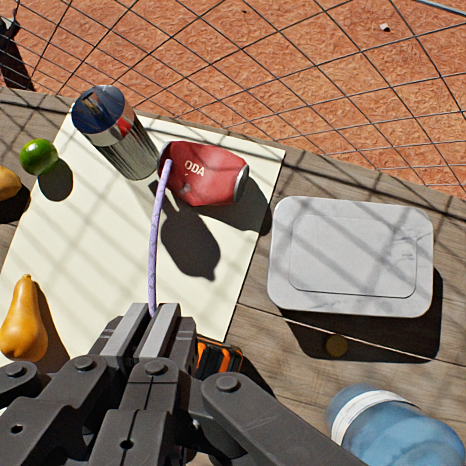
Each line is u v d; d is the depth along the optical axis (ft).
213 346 1.204
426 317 1.428
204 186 1.560
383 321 1.442
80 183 1.671
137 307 0.412
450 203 1.520
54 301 1.561
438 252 1.480
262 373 1.439
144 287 1.543
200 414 0.262
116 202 1.634
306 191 1.584
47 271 1.593
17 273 1.604
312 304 1.268
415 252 1.270
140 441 0.196
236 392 0.264
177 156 1.527
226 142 1.652
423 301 1.235
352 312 1.250
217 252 1.550
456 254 1.471
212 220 1.580
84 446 0.243
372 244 1.289
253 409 0.245
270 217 1.573
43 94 1.821
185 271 1.543
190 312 1.506
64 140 1.731
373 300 1.253
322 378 1.415
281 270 1.302
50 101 1.805
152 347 0.332
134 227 1.602
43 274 1.592
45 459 0.199
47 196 1.673
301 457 0.199
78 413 0.242
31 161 1.545
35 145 1.548
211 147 1.612
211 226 1.575
